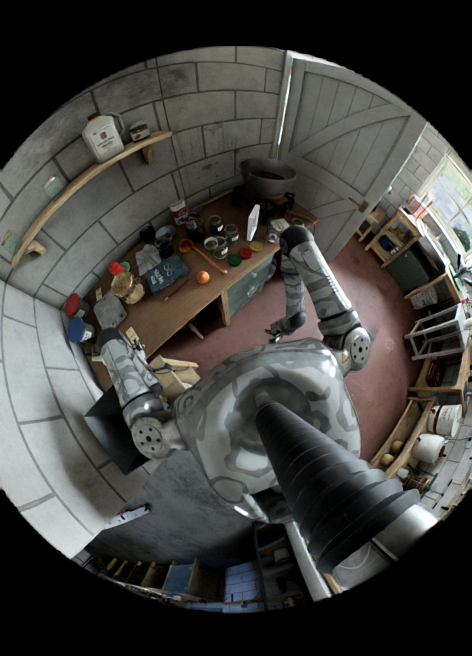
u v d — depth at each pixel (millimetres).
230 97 296
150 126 308
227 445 181
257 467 171
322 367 211
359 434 185
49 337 505
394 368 1499
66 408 399
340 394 197
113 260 824
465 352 679
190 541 979
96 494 237
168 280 774
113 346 298
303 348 235
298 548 492
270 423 144
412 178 709
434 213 784
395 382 1460
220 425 187
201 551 914
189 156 589
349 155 529
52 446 229
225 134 549
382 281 1750
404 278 1568
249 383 206
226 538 1024
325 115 351
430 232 973
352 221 928
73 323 632
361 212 807
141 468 518
